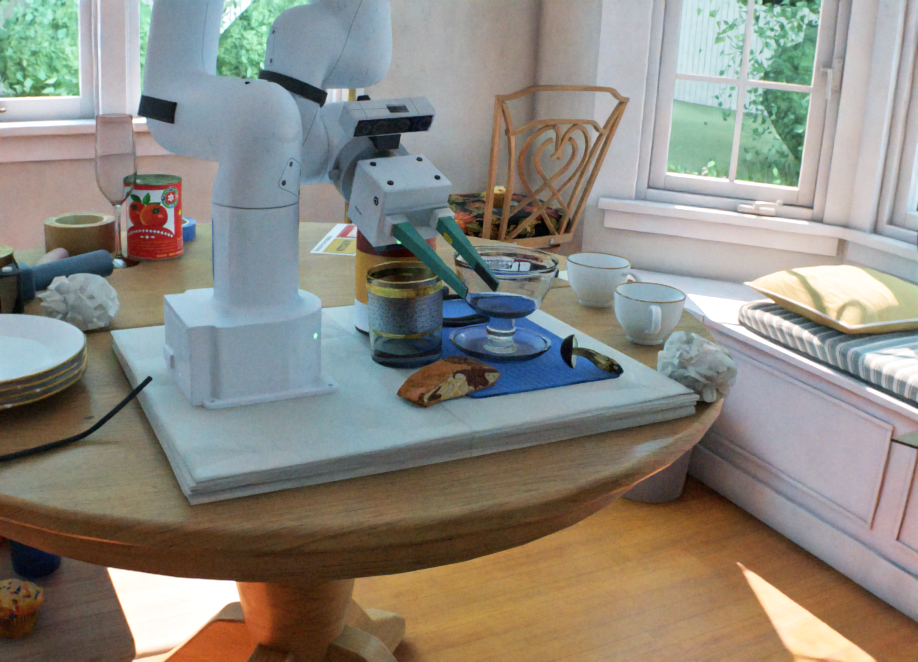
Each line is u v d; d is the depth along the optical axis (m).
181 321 0.855
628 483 0.843
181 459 0.763
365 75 0.925
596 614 1.912
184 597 1.882
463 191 3.040
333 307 1.161
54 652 1.002
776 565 2.114
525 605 1.932
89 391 0.929
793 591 2.013
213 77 0.864
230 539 0.706
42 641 1.018
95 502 0.724
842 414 2.070
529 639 1.823
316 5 0.897
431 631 1.832
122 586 1.900
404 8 2.765
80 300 1.076
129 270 1.351
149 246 1.397
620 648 1.806
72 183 2.482
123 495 0.738
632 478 0.845
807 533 2.172
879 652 1.806
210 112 0.834
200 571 0.782
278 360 0.872
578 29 2.801
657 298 1.200
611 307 1.302
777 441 2.258
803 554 2.163
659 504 2.371
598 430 0.904
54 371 0.890
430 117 0.910
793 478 2.220
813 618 1.917
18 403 0.841
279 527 0.712
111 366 0.996
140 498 0.736
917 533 1.909
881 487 1.987
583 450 0.867
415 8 2.780
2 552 1.180
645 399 0.933
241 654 1.367
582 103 2.825
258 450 0.781
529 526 0.868
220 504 0.736
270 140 0.827
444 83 2.897
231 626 1.357
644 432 0.912
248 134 0.821
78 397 0.913
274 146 0.831
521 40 2.972
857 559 2.041
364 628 1.560
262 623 1.271
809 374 2.148
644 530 2.245
